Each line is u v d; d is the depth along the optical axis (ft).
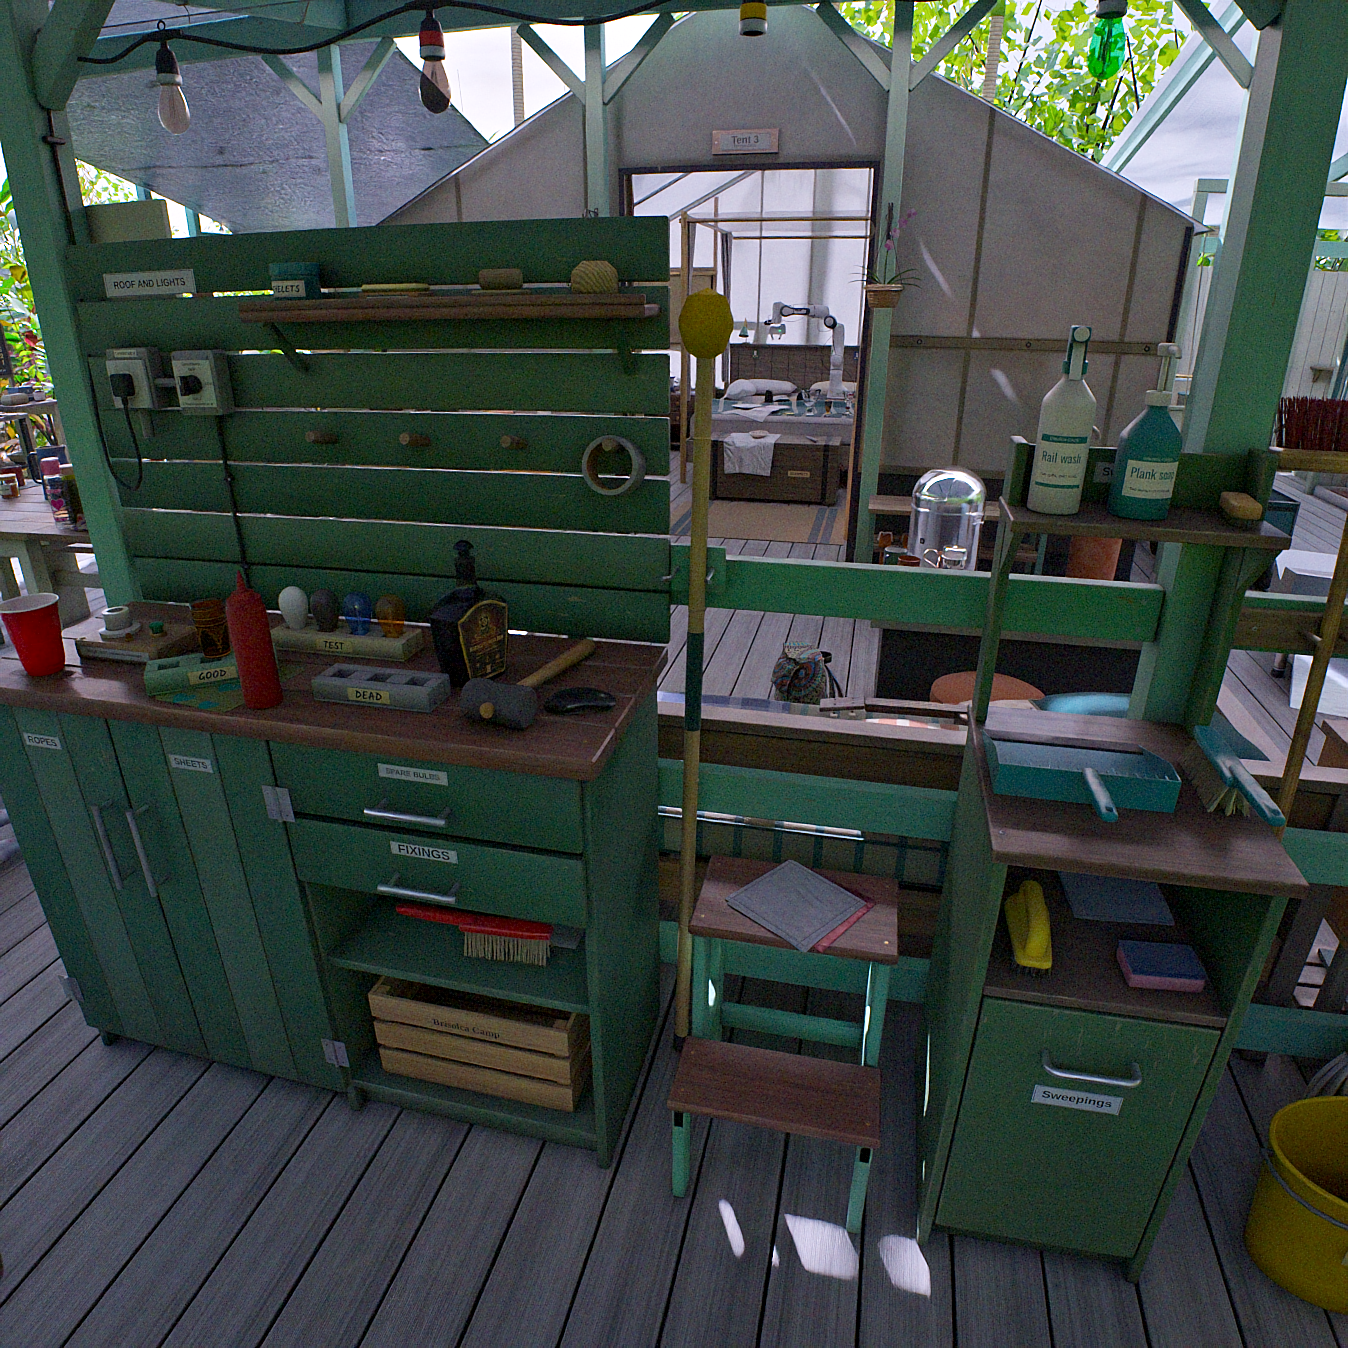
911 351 14.886
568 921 4.210
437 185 15.584
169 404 5.145
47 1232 4.538
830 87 13.594
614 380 4.484
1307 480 23.055
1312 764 9.396
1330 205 21.761
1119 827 3.617
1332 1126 4.452
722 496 21.635
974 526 12.361
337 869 4.448
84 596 13.898
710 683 11.429
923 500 12.402
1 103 4.704
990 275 14.108
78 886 5.046
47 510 10.300
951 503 12.172
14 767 4.769
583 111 14.551
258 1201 4.776
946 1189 4.342
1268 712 10.589
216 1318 4.167
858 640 12.848
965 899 4.239
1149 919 4.163
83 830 4.830
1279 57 3.362
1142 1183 4.035
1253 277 3.687
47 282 5.089
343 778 4.193
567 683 4.522
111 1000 5.433
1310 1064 5.548
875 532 16.232
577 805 3.928
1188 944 4.029
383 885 4.253
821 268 27.029
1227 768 3.666
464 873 4.247
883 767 5.478
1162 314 13.733
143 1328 4.101
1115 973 3.864
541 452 4.729
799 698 8.231
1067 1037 3.800
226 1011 5.164
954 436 15.250
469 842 4.197
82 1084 5.478
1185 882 3.337
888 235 13.193
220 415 5.102
